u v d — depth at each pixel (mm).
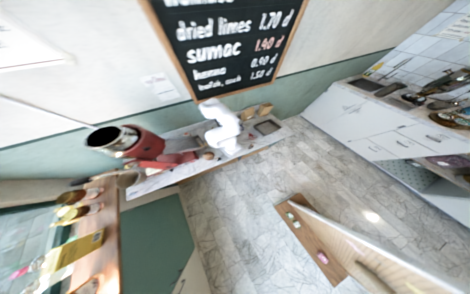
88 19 294
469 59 900
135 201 788
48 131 521
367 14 632
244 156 1499
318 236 1024
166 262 730
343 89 1285
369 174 1483
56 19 276
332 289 939
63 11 271
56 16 273
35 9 255
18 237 1183
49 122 487
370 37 833
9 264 1067
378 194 1343
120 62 398
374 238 1117
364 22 677
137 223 712
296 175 1497
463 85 851
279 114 1633
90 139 411
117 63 398
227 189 1414
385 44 1011
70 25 292
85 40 323
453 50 930
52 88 390
